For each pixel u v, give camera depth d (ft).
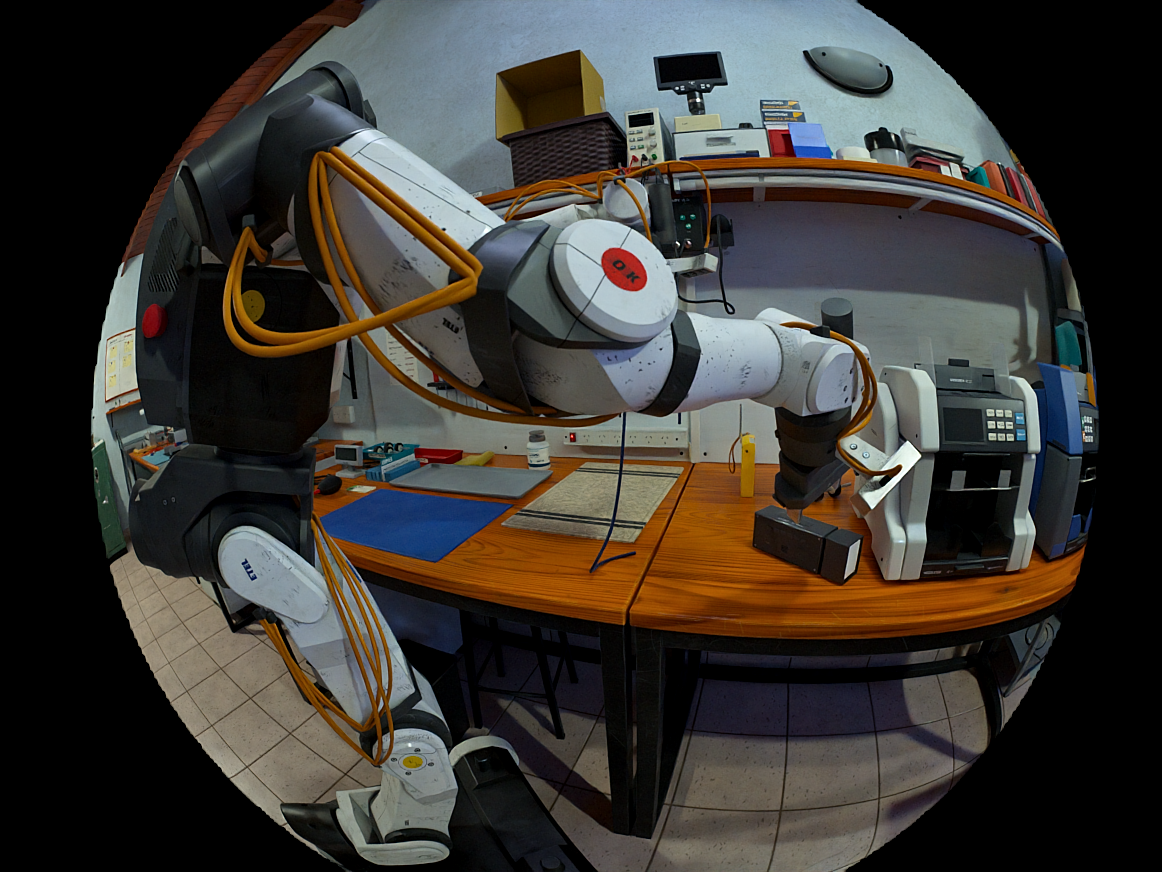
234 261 0.634
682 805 2.864
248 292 0.990
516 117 3.519
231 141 0.514
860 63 2.546
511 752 3.160
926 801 1.730
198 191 0.495
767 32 2.952
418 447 5.147
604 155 3.036
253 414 1.113
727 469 3.933
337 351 1.328
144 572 5.583
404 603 4.200
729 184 2.805
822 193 3.071
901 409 2.015
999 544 1.604
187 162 0.430
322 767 2.936
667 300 0.789
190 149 4.866
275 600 1.239
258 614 1.180
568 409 0.970
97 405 5.471
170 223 0.808
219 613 5.220
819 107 3.076
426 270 0.691
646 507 3.171
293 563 1.295
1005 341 2.897
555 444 4.663
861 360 1.130
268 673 4.187
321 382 1.271
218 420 1.056
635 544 2.645
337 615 1.397
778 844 2.163
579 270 0.712
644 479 3.780
